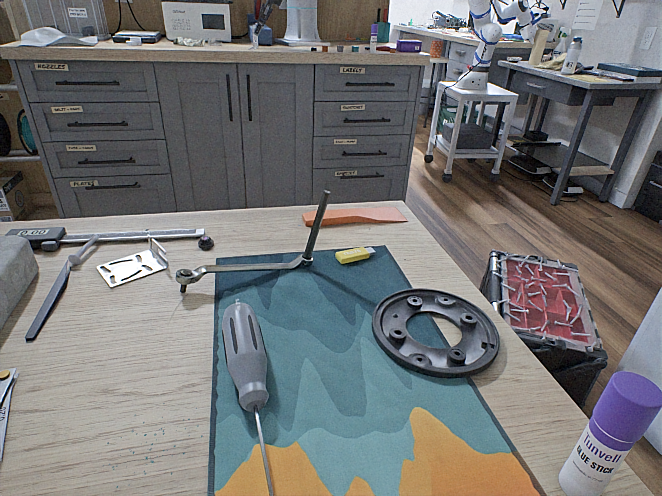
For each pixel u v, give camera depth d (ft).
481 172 10.276
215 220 1.931
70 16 5.099
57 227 1.721
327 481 0.908
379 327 1.310
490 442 1.005
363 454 0.965
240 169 5.767
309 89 5.416
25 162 6.679
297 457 0.952
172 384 1.118
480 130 9.623
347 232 1.884
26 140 5.921
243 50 4.938
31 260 1.475
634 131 8.170
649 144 8.069
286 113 5.536
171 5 5.239
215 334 1.281
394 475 0.925
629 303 5.905
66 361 1.171
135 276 1.519
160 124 5.255
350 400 1.093
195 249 1.707
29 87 4.761
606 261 6.869
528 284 4.898
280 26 6.452
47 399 1.062
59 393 1.079
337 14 6.532
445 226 7.712
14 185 6.364
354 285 1.530
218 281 1.515
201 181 5.765
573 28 9.626
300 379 1.145
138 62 4.861
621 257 7.002
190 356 1.206
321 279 1.554
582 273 6.527
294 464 0.938
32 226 1.815
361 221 1.971
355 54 5.191
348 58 5.198
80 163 5.156
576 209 8.605
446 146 9.570
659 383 3.864
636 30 8.150
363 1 6.516
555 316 4.462
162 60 4.787
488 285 5.034
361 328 1.329
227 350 1.115
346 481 0.909
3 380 1.081
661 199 8.081
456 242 7.212
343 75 5.441
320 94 5.478
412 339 1.281
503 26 12.061
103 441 0.970
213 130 5.452
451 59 11.196
